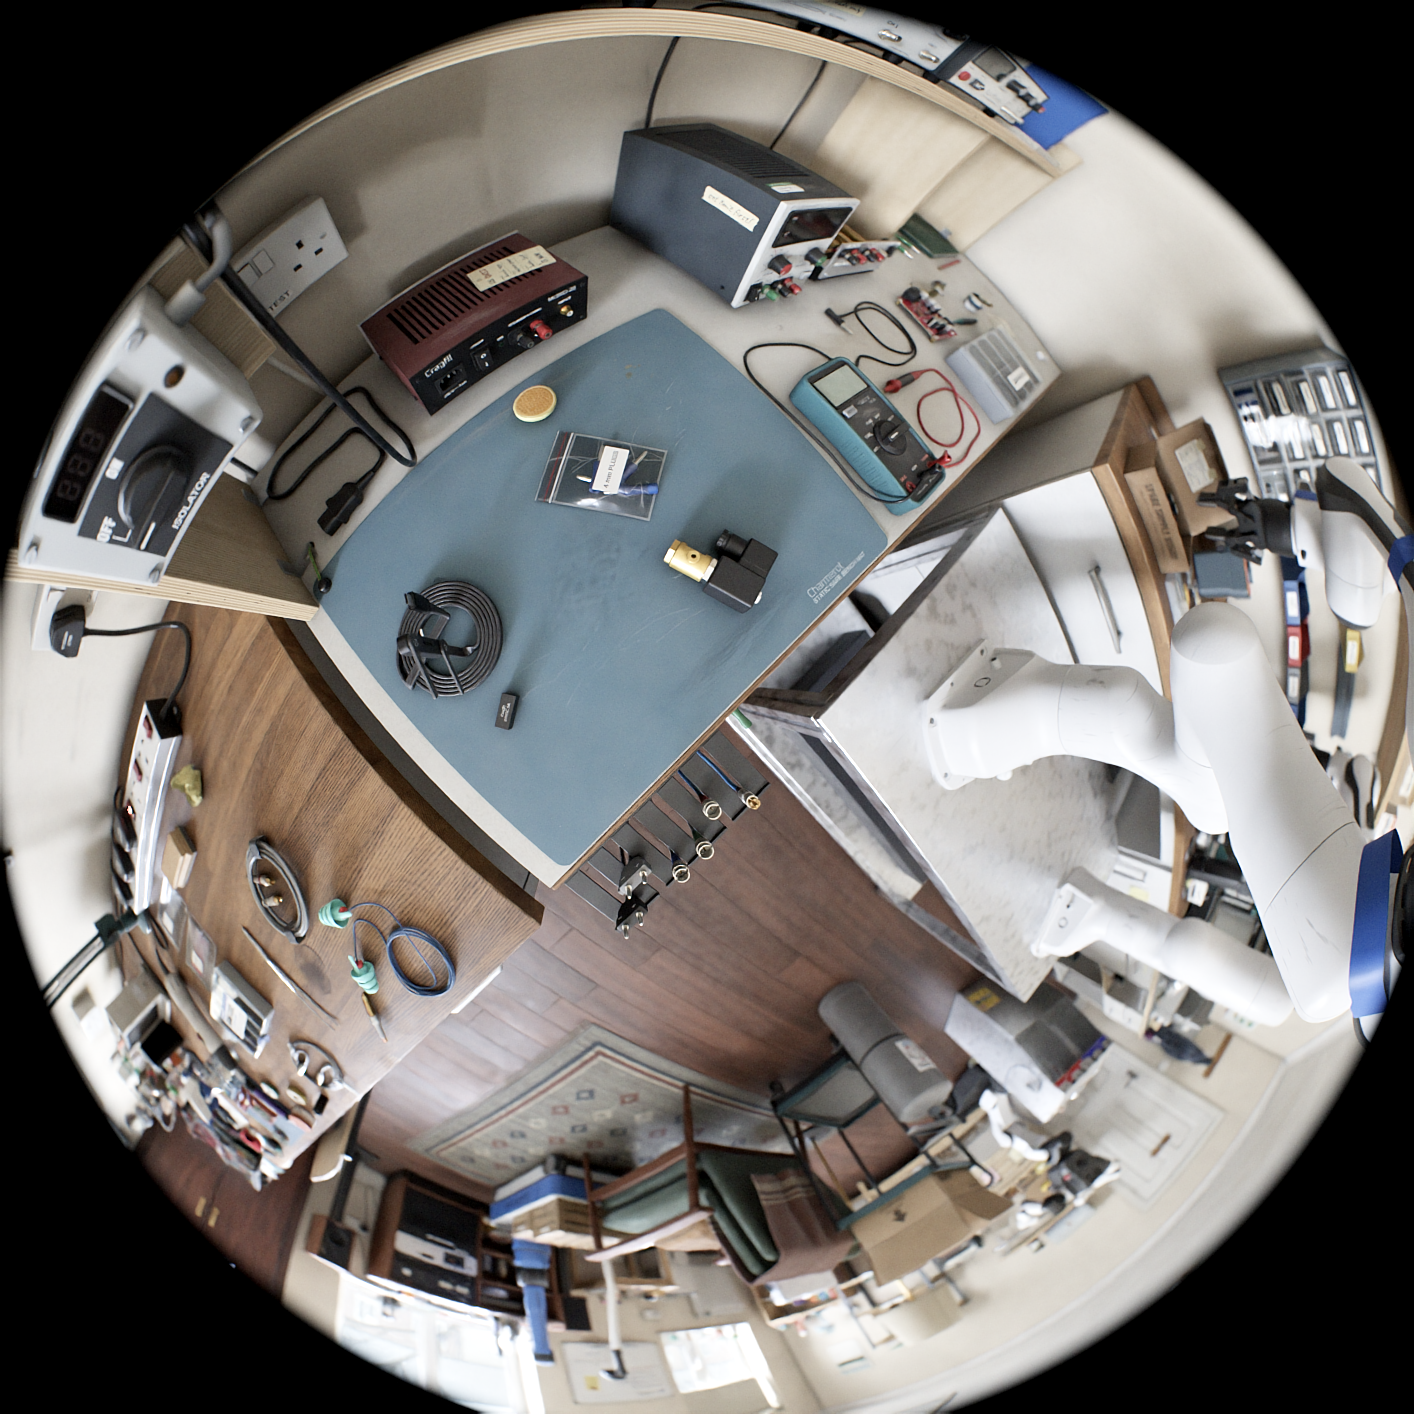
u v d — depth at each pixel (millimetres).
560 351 297
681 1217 701
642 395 324
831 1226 653
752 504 364
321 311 140
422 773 413
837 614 1045
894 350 384
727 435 350
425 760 315
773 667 388
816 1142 1533
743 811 393
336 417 239
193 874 219
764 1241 559
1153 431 370
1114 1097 1272
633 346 313
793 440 366
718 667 372
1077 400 533
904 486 365
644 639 353
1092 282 258
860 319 368
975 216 291
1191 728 202
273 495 224
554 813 348
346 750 292
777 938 1281
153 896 176
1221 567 369
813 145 207
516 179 140
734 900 1223
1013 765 436
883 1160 1860
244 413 60
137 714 171
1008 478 555
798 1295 912
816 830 1268
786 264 255
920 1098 803
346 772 293
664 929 1176
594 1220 814
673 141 127
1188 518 313
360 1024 303
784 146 206
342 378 243
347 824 296
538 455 309
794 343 352
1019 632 525
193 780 209
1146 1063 1261
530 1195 943
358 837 300
